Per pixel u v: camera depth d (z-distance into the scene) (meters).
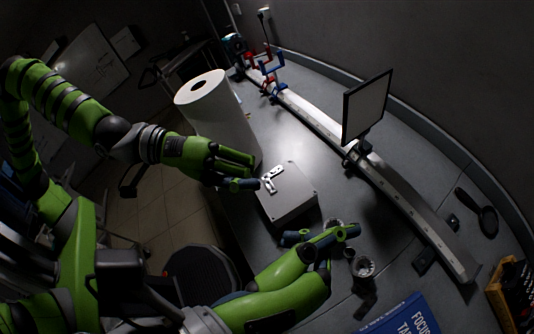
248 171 0.261
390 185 0.349
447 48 0.233
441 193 0.326
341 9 0.432
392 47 0.378
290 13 0.653
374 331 0.203
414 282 0.248
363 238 0.342
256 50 1.272
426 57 0.302
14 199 1.422
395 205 0.357
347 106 0.270
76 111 0.169
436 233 0.254
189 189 1.686
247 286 0.122
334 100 0.616
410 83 0.397
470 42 0.169
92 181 2.554
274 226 0.417
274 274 0.123
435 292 0.214
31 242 0.212
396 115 0.491
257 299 0.107
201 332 0.074
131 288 0.059
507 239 0.166
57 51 1.179
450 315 0.163
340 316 0.261
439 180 0.345
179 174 1.853
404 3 0.252
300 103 0.585
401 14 0.283
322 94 0.653
